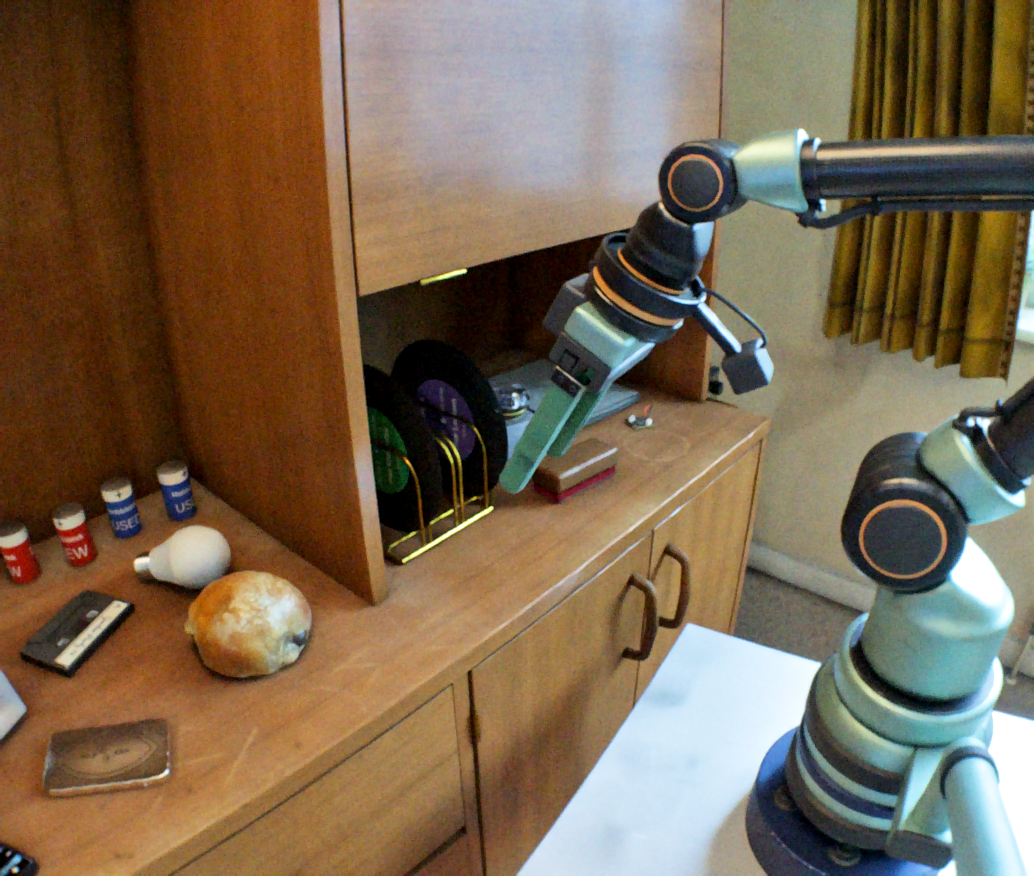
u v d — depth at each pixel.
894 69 1.112
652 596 0.768
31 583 0.642
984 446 0.352
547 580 0.669
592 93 0.663
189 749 0.477
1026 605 1.397
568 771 0.818
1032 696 1.360
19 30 0.544
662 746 0.607
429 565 0.691
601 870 0.495
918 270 1.248
